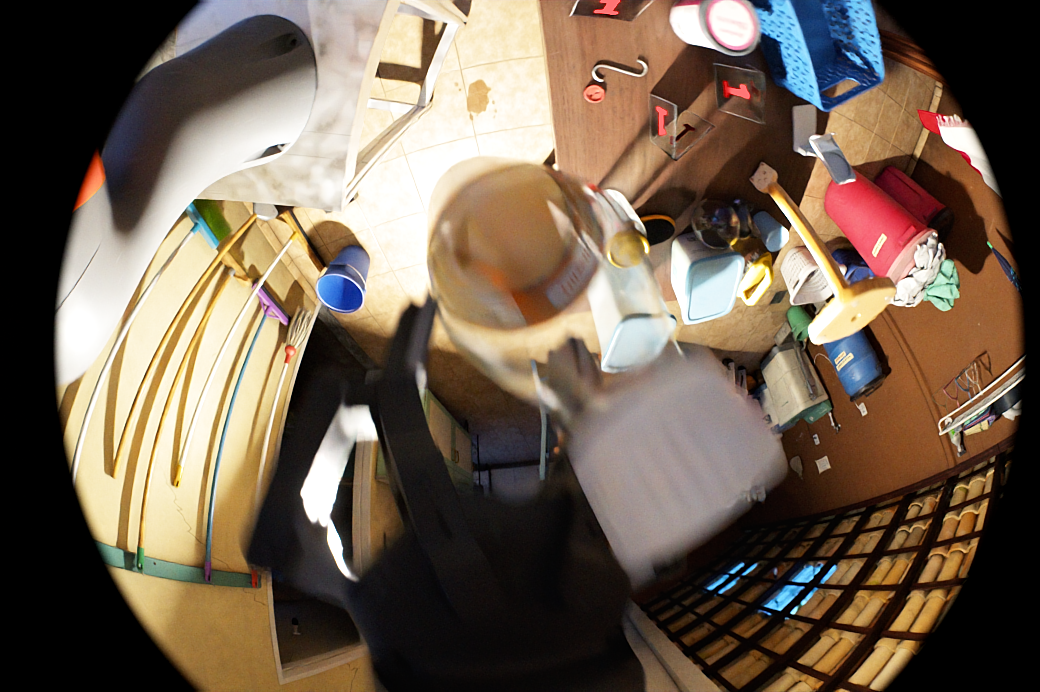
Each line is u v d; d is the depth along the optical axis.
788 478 2.871
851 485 1.724
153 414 0.383
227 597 0.404
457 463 2.518
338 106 0.252
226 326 0.796
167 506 0.338
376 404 0.077
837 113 0.692
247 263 0.918
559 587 0.058
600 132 0.382
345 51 0.190
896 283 0.801
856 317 0.267
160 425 0.387
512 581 0.061
